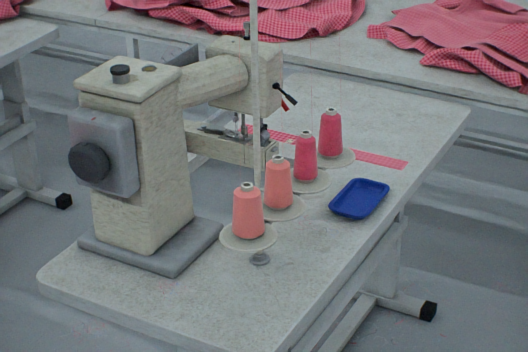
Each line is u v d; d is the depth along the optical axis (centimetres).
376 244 260.0
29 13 319.6
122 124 166.0
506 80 249.1
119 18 304.8
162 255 185.9
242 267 186.7
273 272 184.9
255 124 170.5
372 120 243.4
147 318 172.7
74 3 319.7
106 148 169.2
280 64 188.6
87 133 169.7
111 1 319.2
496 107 250.5
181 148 184.1
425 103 251.9
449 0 298.8
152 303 176.7
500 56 254.9
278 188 166.0
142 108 168.2
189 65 182.2
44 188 349.4
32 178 344.7
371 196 208.9
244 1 303.7
